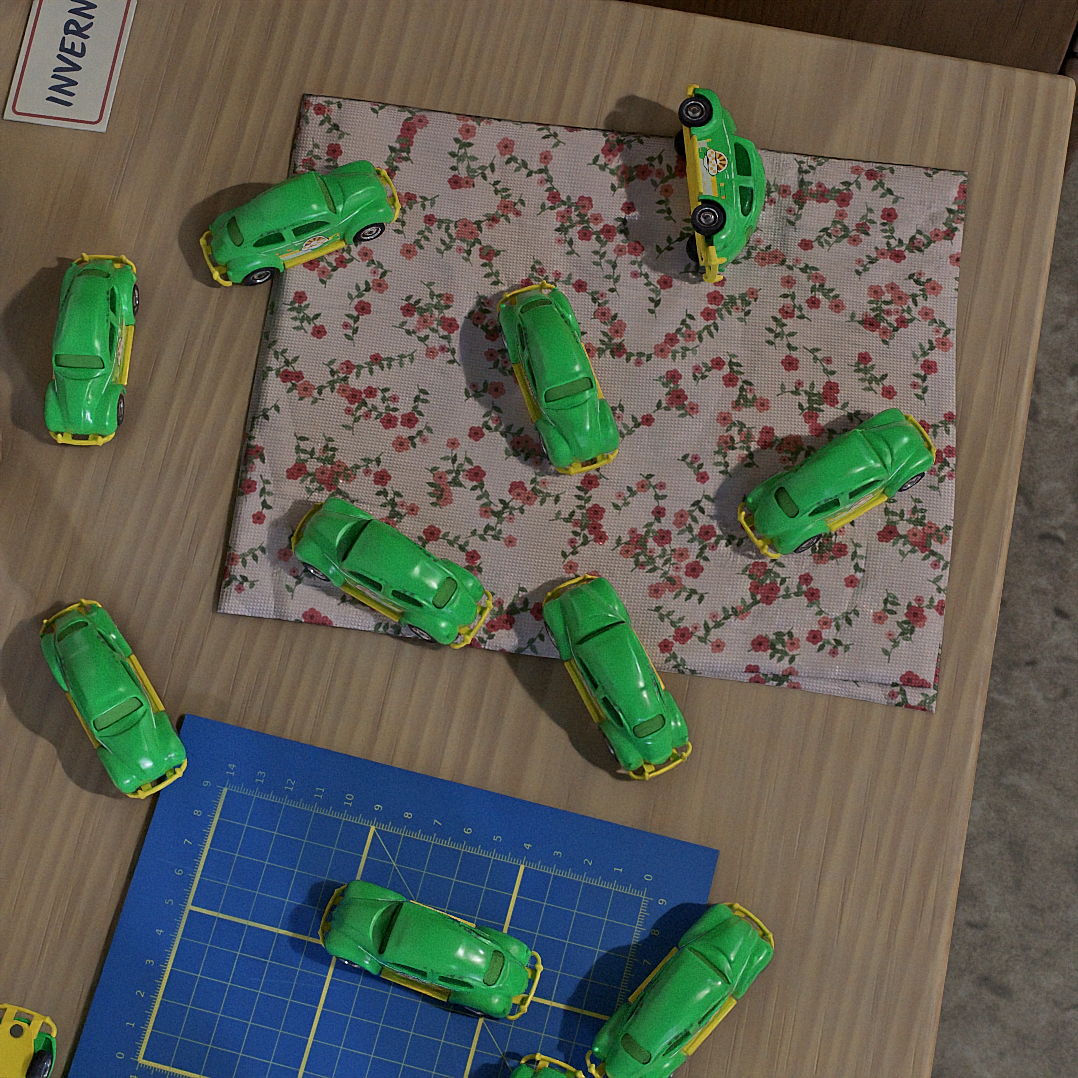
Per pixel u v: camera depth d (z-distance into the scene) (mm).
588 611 756
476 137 840
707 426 801
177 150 842
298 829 755
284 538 789
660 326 814
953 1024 1521
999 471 795
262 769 762
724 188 805
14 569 789
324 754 763
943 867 749
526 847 751
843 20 1016
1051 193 831
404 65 853
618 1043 712
